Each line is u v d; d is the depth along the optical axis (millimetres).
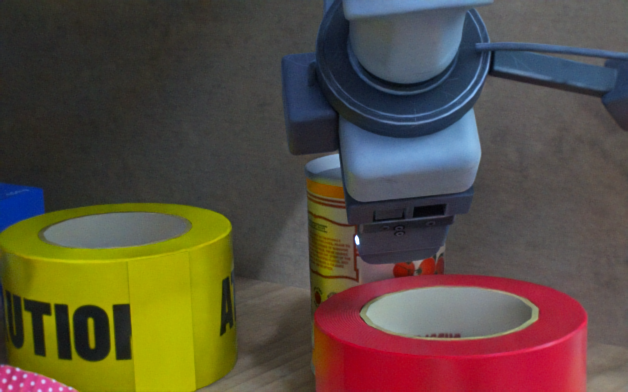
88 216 787
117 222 794
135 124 963
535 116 778
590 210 769
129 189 979
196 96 924
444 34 524
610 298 773
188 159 940
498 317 678
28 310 716
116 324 703
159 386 715
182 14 917
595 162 761
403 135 561
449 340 610
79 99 991
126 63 956
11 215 907
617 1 735
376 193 577
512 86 782
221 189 928
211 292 729
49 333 711
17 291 720
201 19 908
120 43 956
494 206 805
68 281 700
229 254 747
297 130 588
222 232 741
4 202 900
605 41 744
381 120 553
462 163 563
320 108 581
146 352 709
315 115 581
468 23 571
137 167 970
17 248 723
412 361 593
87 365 709
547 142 776
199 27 911
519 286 684
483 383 592
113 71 965
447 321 689
